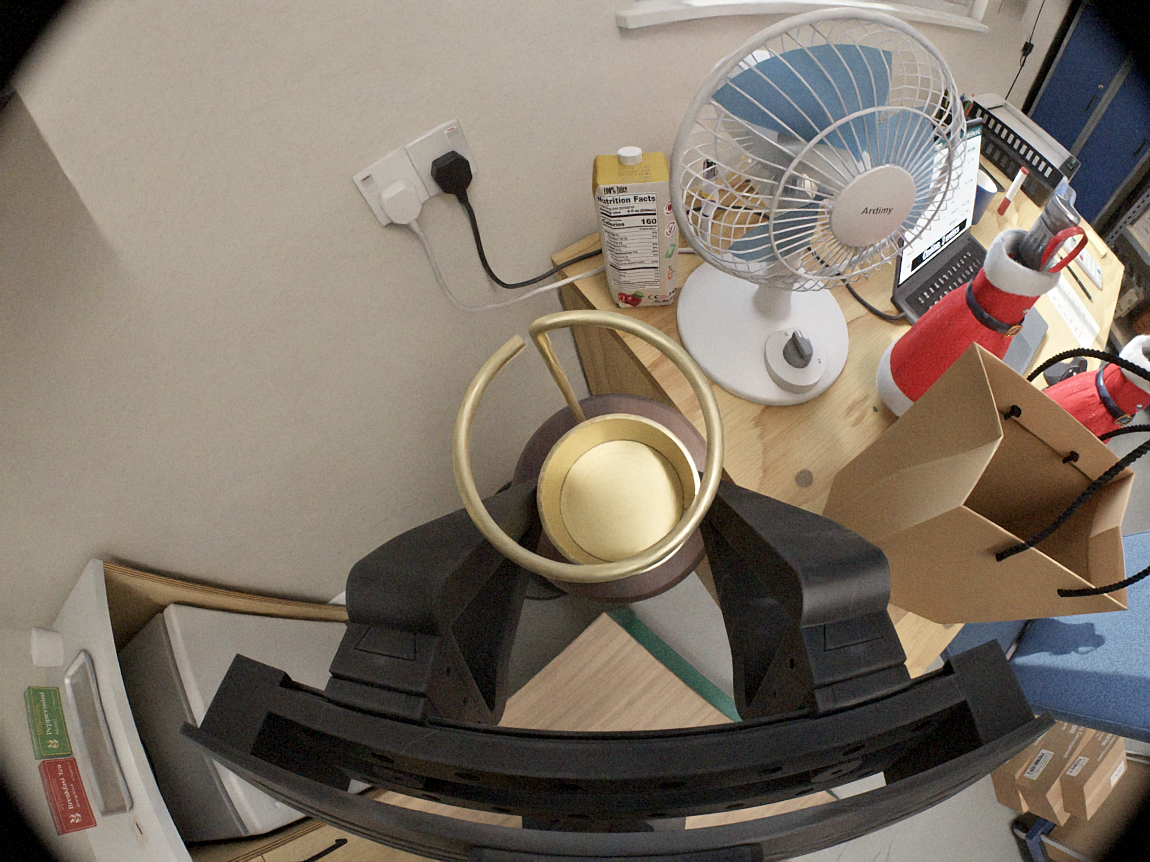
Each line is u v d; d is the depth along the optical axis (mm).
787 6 321
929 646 338
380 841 53
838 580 66
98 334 242
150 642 511
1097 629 291
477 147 397
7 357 151
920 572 241
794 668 65
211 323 355
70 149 110
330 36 205
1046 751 489
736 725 56
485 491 1115
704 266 517
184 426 416
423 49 266
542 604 1139
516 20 278
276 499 656
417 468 854
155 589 510
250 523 653
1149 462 770
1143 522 710
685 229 280
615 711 468
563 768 51
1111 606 105
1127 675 179
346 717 56
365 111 292
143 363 312
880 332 471
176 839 211
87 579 354
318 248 386
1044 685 331
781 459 442
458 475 80
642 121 465
